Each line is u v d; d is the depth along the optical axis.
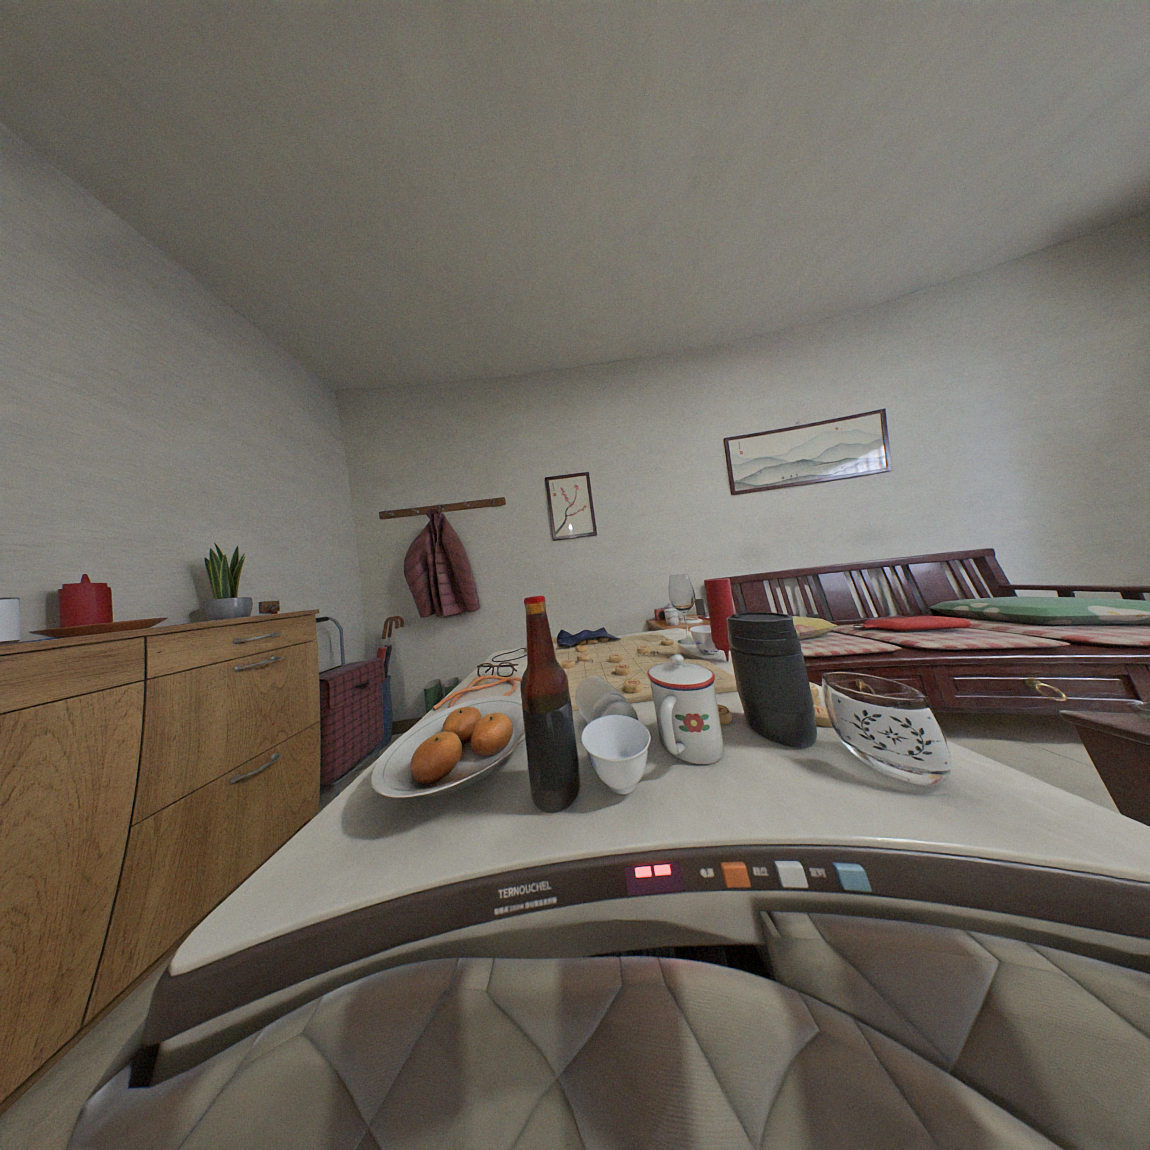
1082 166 1.665
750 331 1.963
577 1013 0.201
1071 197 1.778
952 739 1.345
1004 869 0.234
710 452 1.974
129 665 0.832
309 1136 0.215
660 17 0.986
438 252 1.329
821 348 1.996
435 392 2.008
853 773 0.296
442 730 0.408
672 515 1.957
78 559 1.005
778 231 1.474
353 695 1.423
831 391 1.984
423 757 0.331
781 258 1.584
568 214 1.261
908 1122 0.201
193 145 1.131
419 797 0.328
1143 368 1.968
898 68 1.191
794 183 1.342
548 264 1.403
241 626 1.029
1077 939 0.238
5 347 1.010
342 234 1.278
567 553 1.952
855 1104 0.203
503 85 1.019
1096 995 0.214
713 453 1.974
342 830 0.307
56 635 0.834
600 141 1.123
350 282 1.422
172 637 0.893
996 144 1.466
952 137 1.392
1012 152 1.512
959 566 1.929
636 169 1.191
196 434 1.284
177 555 1.166
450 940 0.239
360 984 0.226
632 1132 0.192
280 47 0.983
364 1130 0.214
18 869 0.737
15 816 0.730
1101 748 0.845
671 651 0.711
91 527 1.032
